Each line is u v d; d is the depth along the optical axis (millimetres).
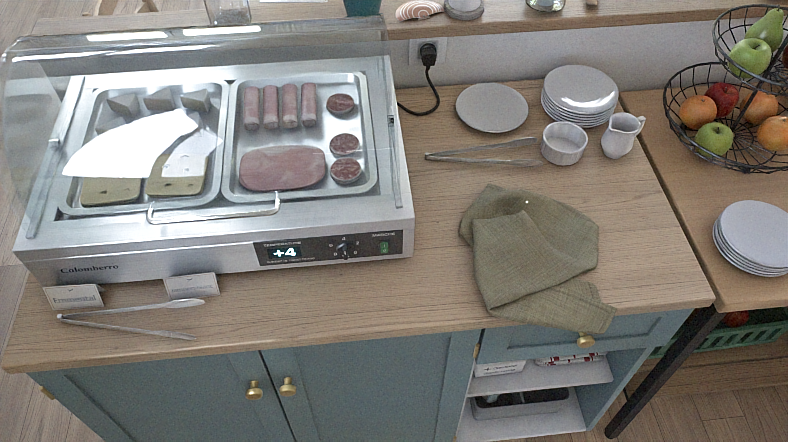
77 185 1045
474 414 1681
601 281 1073
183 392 1185
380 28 1277
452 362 1193
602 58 1410
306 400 1265
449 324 1022
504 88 1369
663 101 1321
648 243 1124
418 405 1376
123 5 3143
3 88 2742
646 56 1419
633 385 1624
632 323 1157
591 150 1270
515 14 1310
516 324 1047
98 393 1147
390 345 1120
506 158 1255
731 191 1281
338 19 1296
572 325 1030
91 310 1034
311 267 1089
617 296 1055
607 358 1506
